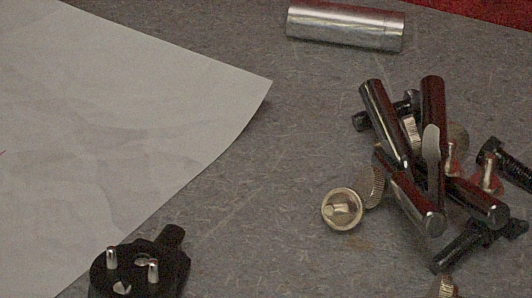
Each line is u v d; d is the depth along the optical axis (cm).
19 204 52.1
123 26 62.4
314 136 57.5
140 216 52.1
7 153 54.9
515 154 57.1
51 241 50.4
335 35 63.1
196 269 49.6
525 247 51.6
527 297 49.1
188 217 52.3
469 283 49.7
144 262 47.3
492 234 50.3
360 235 51.8
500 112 59.9
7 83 59.3
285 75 61.7
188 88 59.1
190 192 53.7
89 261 49.6
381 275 49.9
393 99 60.3
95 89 59.5
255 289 48.8
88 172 54.3
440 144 52.1
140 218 52.0
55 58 61.6
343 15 62.8
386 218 52.8
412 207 48.9
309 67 62.4
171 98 58.8
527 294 49.2
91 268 46.7
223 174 54.8
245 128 57.7
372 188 51.8
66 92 59.1
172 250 49.0
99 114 57.8
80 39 62.5
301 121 58.4
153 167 54.8
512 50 64.8
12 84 59.2
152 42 61.2
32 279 48.4
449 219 52.9
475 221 50.7
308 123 58.3
